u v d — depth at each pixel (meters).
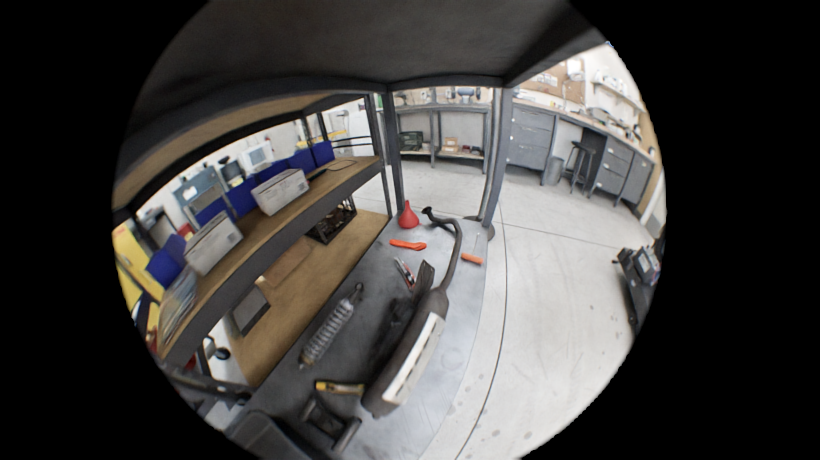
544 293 0.447
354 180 0.614
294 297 0.570
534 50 0.081
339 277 0.656
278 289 0.603
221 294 0.201
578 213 0.753
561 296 0.388
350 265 0.709
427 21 0.098
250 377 0.219
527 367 0.236
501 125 0.388
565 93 0.715
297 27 0.071
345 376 0.256
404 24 0.107
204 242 0.213
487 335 0.412
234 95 0.124
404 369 0.215
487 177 0.687
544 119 0.857
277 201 0.419
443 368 0.253
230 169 1.576
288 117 0.748
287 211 0.419
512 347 0.331
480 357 0.350
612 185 0.535
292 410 0.138
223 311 0.196
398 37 0.144
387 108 0.549
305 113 0.818
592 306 0.237
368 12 0.077
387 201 0.899
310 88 0.248
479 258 0.496
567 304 0.340
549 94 0.887
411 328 0.298
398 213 0.837
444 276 0.492
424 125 2.075
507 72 0.237
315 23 0.076
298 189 0.484
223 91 0.104
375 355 0.309
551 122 0.824
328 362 0.288
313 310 0.520
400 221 0.743
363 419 0.151
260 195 0.362
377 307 0.435
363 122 1.910
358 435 0.107
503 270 0.630
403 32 0.129
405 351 0.251
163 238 0.677
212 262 0.231
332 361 0.292
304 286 0.621
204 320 0.139
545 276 0.511
